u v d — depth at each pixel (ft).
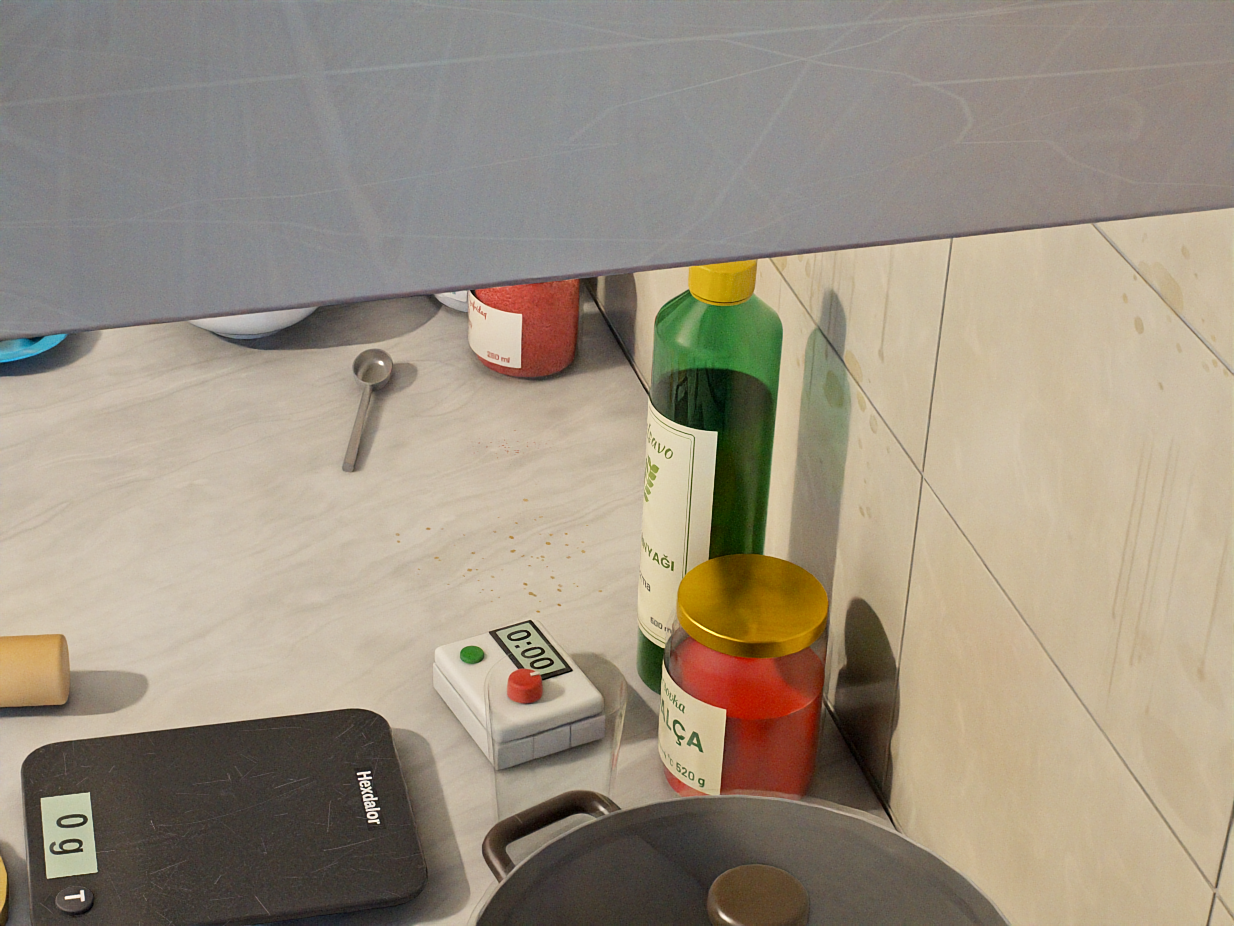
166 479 5.134
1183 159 1.207
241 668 4.631
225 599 4.804
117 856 4.115
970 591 3.914
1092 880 3.613
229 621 4.748
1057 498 3.569
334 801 4.247
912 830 4.280
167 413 5.341
